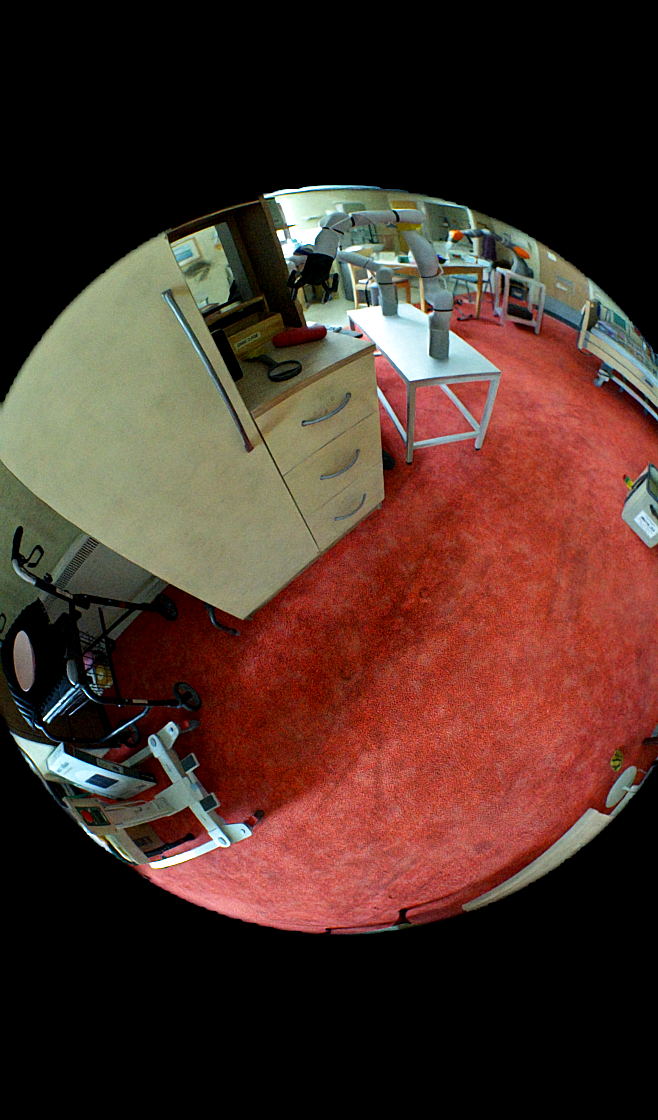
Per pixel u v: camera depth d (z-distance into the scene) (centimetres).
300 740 95.7
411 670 101.0
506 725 85.4
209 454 53.6
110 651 75.7
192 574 73.3
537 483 124.8
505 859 55.6
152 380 34.6
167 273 21.0
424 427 150.7
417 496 131.8
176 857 62.1
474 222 138.0
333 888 62.3
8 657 41.1
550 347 186.7
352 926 42.0
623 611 90.3
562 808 60.9
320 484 86.5
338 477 90.2
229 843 65.0
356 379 65.1
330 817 80.5
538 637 96.4
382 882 62.0
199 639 119.0
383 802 81.0
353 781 86.3
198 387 41.7
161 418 40.8
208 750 97.1
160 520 55.1
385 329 119.4
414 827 74.1
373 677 102.2
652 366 76.5
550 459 129.7
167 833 77.0
